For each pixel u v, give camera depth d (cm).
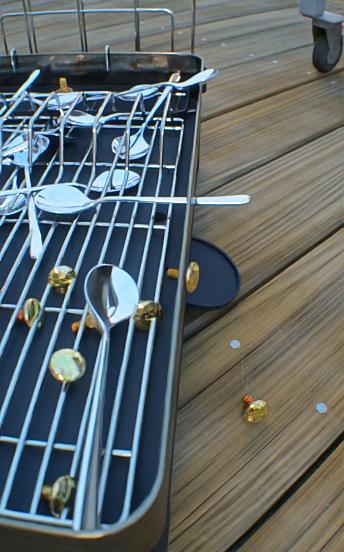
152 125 47.8
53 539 15.1
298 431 30.8
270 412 31.9
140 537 16.6
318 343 36.4
